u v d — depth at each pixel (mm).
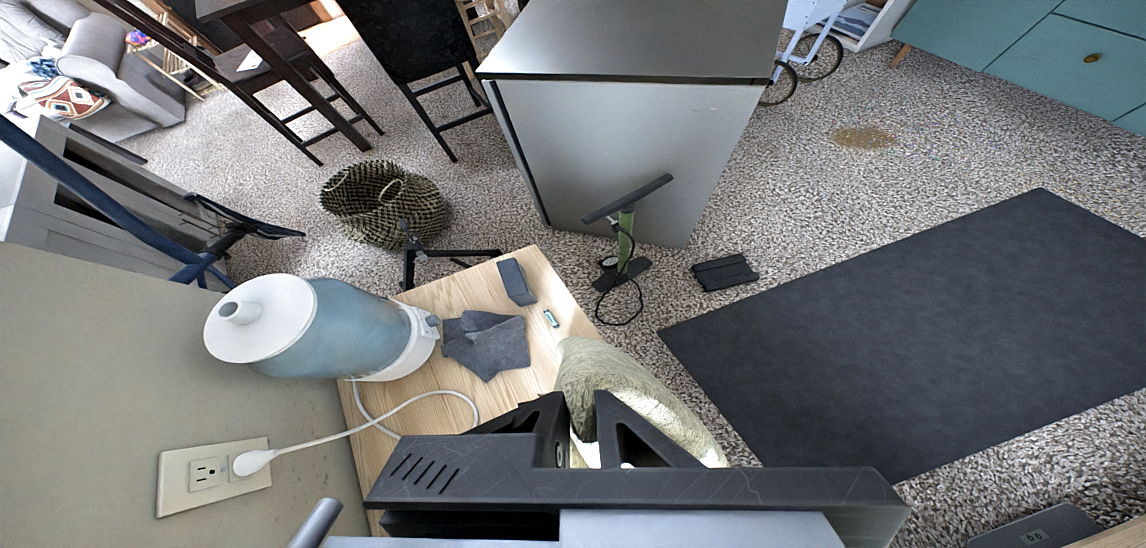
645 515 58
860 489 55
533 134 996
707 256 1436
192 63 1484
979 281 1214
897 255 1304
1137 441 958
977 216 1324
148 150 2601
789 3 1388
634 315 1360
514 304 627
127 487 307
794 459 1061
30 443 274
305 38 3065
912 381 1107
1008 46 1352
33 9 2339
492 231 1687
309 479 464
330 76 1790
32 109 2317
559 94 828
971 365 1101
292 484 440
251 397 461
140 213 1597
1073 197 1303
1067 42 1230
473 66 1551
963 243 1285
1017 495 946
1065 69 1267
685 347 1272
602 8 870
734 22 753
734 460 1089
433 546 61
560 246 1580
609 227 1456
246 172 2259
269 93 2711
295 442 479
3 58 2392
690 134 843
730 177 1606
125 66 2451
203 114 2726
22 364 295
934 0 1452
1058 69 1280
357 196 1781
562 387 115
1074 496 927
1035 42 1290
